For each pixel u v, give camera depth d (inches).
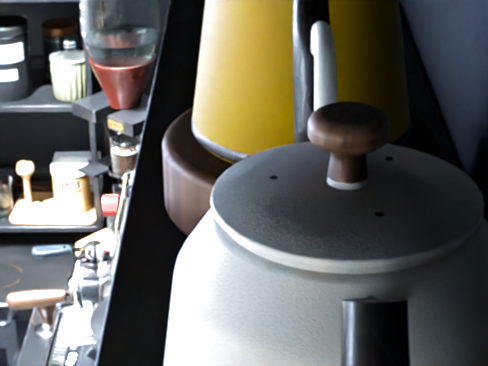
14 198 111.26
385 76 25.60
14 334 101.90
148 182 29.65
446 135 32.20
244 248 13.28
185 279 13.89
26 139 117.82
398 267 12.80
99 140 117.88
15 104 101.39
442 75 33.54
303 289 12.77
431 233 12.98
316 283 12.74
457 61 31.02
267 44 24.73
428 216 13.22
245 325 12.97
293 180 14.00
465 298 13.06
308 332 12.68
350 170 13.63
